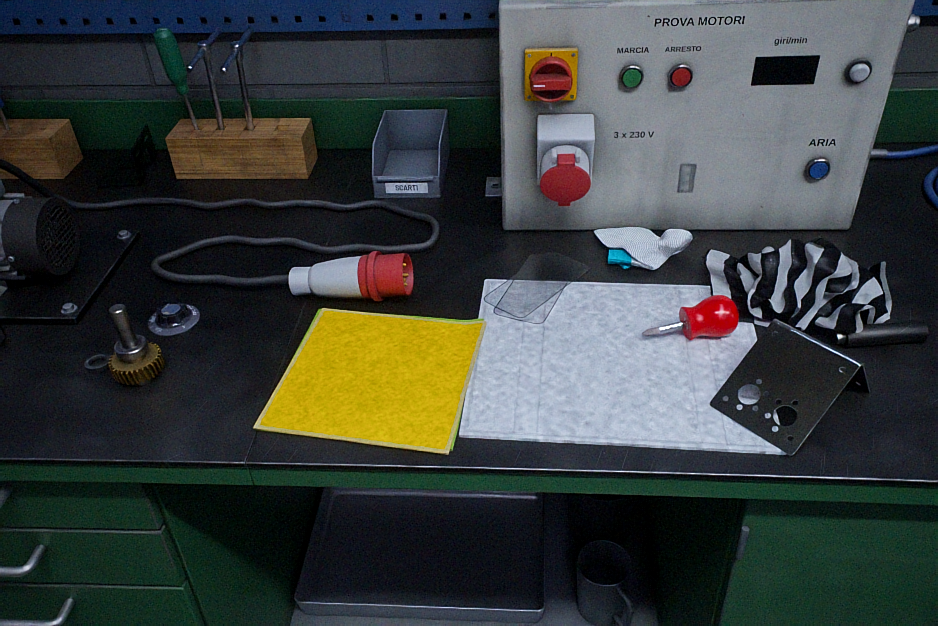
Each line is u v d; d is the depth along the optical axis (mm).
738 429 869
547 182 1067
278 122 1368
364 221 1246
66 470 900
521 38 1035
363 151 1432
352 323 1041
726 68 1040
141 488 954
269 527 1400
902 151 1318
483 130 1402
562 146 1071
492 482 865
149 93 1441
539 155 1088
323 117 1409
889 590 966
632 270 1114
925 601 972
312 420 906
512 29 1029
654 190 1147
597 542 1490
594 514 1558
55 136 1371
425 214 1231
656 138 1101
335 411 916
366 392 938
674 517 1330
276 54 1382
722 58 1033
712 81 1051
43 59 1419
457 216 1246
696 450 854
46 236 1066
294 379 961
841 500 842
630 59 1041
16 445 904
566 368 956
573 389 928
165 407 941
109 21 1368
